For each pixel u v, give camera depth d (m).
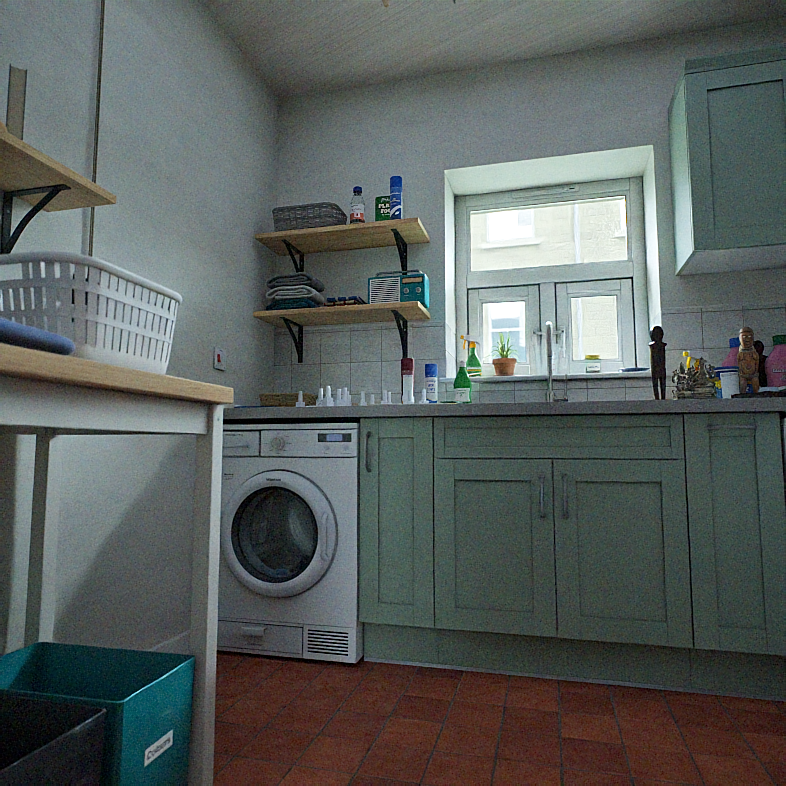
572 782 1.354
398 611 2.050
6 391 0.863
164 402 1.218
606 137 2.588
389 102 2.871
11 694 1.124
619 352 2.806
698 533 1.832
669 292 2.462
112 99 1.853
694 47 2.527
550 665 1.968
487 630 1.968
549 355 2.297
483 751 1.491
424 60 2.722
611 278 2.826
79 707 1.057
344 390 2.276
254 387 2.704
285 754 1.476
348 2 2.369
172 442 2.105
